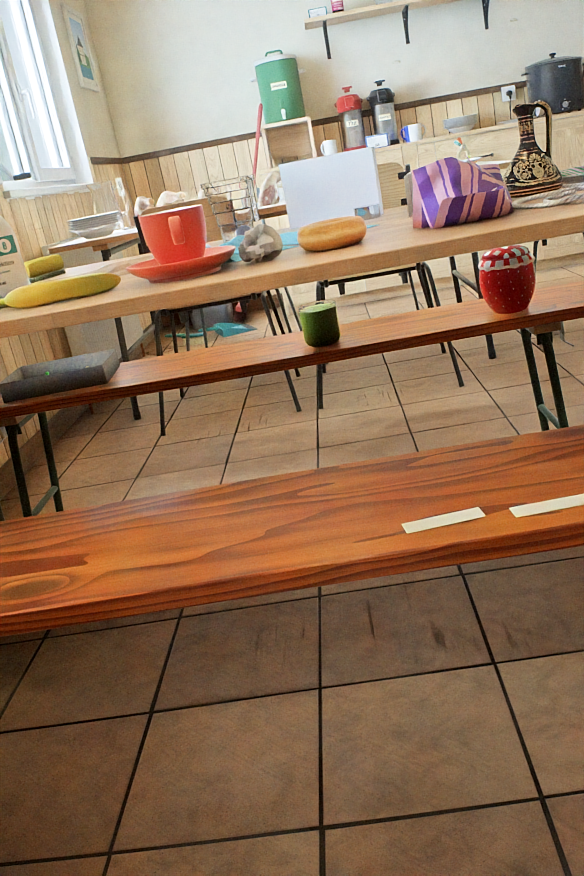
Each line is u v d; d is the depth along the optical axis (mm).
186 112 4896
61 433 3214
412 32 4724
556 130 4486
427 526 857
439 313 1914
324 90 4842
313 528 906
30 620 848
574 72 4475
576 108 4542
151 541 955
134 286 1108
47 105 4057
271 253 1108
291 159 4982
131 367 1973
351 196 1540
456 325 1758
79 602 842
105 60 4800
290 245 1273
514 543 813
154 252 1090
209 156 4983
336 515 928
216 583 832
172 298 989
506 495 897
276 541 892
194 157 4986
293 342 1907
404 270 2902
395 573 826
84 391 1810
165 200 3217
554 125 4474
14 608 855
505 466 975
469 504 892
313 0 4672
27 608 850
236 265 1130
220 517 985
